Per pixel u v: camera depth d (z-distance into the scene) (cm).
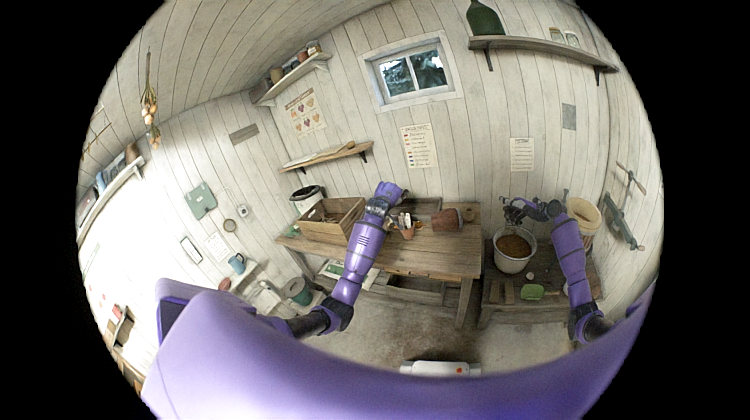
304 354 6.0
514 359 73.6
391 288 134.8
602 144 37.2
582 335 15.3
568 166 63.8
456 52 64.8
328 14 58.6
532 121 65.9
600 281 40.3
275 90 115.0
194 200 92.2
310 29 69.9
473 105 80.1
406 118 103.8
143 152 48.1
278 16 43.7
